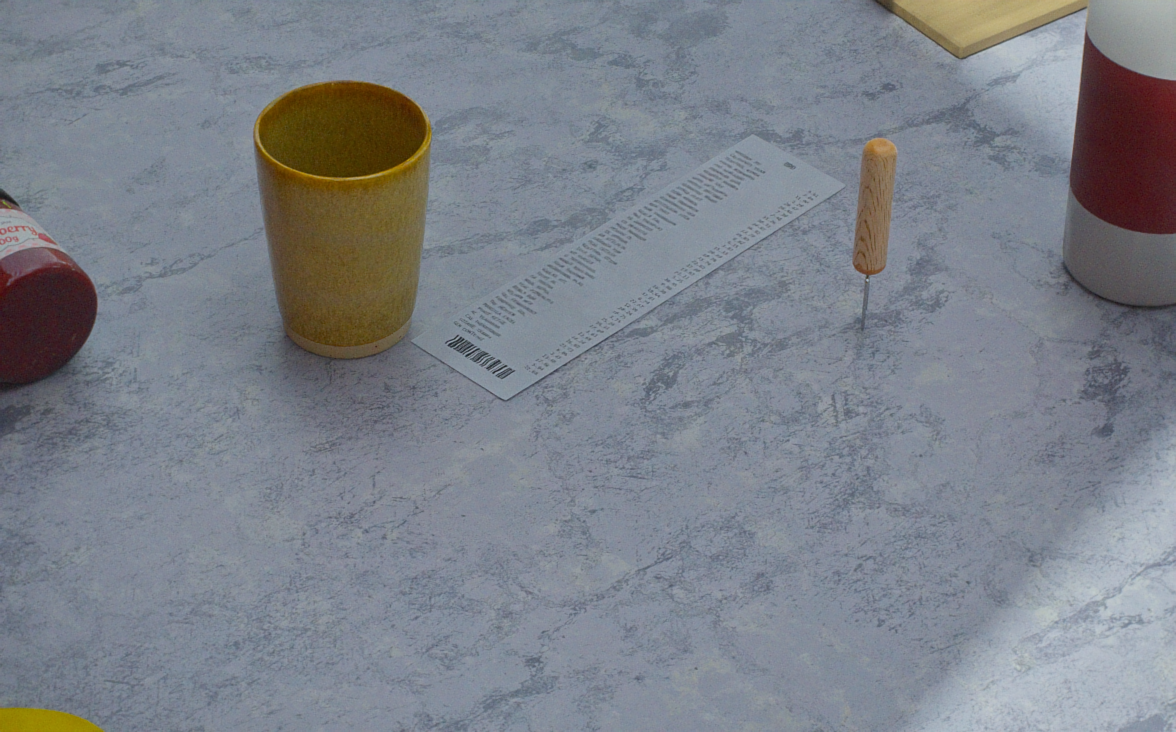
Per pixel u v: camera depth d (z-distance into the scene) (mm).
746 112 1783
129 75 1796
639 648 1467
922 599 1495
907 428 1586
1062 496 1551
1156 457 1573
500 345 1626
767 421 1587
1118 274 1649
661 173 1739
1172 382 1616
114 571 1498
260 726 1425
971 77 1813
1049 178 1743
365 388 1600
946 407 1598
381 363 1614
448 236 1693
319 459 1559
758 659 1463
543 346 1626
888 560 1514
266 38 1827
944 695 1449
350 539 1517
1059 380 1616
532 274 1670
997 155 1757
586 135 1763
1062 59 1828
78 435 1569
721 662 1461
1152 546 1526
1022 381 1614
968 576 1507
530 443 1571
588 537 1522
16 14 1839
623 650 1466
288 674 1450
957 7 1847
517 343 1627
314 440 1569
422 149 1560
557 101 1787
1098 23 1584
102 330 1629
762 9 1859
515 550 1514
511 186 1727
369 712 1433
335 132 1614
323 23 1839
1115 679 1459
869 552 1518
